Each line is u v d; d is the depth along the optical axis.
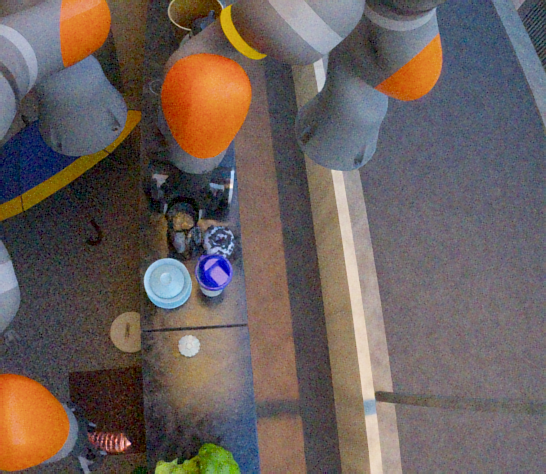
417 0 0.526
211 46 0.628
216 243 1.018
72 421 0.595
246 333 0.989
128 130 1.567
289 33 0.502
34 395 0.490
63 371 1.699
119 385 1.709
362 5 0.507
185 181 0.733
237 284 1.022
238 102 0.576
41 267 1.820
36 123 1.562
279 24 0.497
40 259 1.830
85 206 1.939
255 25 0.513
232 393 0.942
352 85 0.945
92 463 0.667
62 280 1.818
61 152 1.049
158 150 1.101
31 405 0.476
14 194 1.348
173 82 0.571
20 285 1.779
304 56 0.533
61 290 1.804
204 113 0.569
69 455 0.627
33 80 0.631
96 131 1.023
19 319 1.734
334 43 0.535
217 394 0.936
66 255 1.855
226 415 0.924
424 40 0.701
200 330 0.976
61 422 0.541
